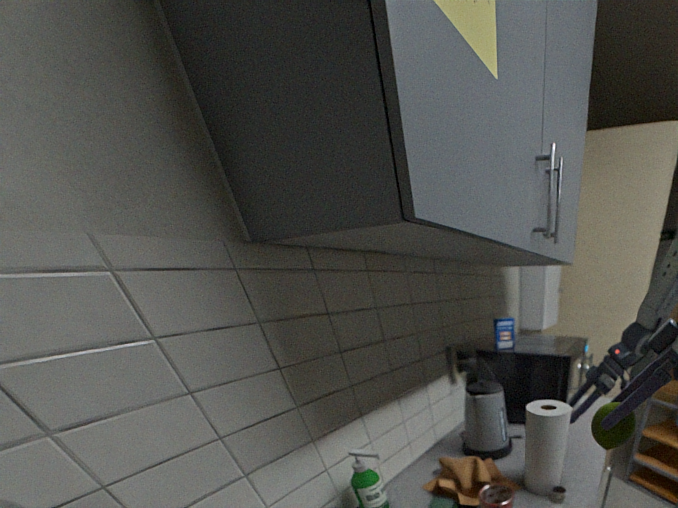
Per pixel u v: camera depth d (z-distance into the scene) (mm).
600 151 1426
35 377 275
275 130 323
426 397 950
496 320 993
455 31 318
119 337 325
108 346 318
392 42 252
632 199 1498
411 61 276
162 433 381
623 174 1451
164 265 345
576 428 1157
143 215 323
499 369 1073
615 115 2195
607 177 1478
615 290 1773
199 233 373
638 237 1585
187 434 408
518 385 1086
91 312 300
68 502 314
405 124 289
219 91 314
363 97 281
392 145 302
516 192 563
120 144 292
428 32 285
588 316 1910
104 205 294
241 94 310
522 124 521
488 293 1187
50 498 301
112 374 326
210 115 333
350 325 626
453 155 369
